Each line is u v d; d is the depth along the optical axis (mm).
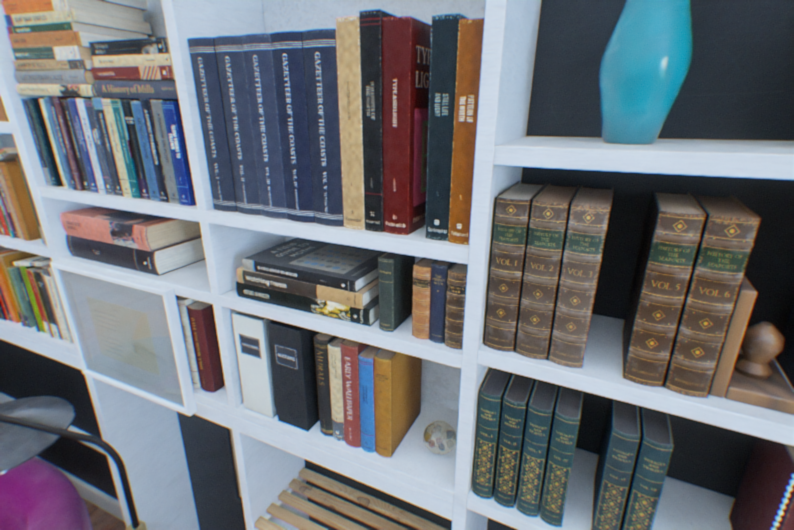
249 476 1126
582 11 686
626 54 550
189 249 1112
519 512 779
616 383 617
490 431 752
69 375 1871
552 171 776
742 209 561
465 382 726
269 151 774
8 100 1040
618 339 733
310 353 924
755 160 475
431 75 614
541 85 742
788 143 588
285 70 706
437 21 587
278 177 787
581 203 598
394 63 631
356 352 840
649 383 609
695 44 641
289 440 986
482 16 749
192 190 908
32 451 1127
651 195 673
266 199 812
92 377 1301
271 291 882
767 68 616
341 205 748
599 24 682
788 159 463
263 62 723
